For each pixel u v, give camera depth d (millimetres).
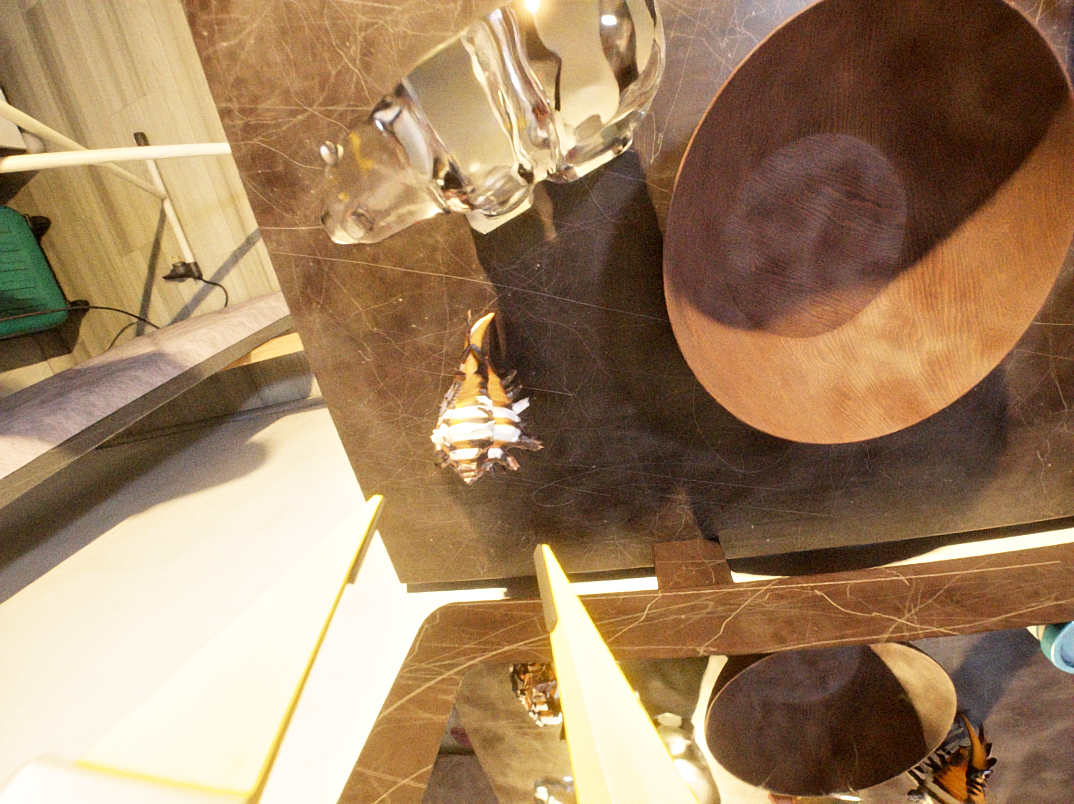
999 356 168
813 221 202
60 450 512
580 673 90
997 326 171
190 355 721
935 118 167
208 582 435
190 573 460
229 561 467
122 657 347
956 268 184
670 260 179
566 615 107
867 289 209
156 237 1118
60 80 989
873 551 278
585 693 85
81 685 322
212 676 56
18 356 1188
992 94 149
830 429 197
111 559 539
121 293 1205
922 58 153
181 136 1004
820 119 183
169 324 1219
